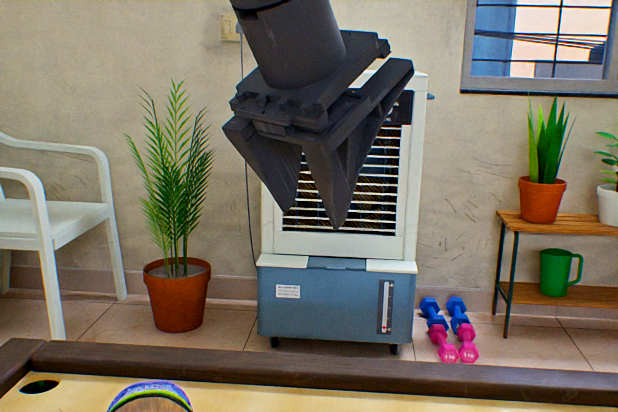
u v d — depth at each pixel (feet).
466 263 8.291
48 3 7.805
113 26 7.821
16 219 7.207
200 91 7.953
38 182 6.479
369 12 7.564
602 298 7.671
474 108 7.768
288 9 1.151
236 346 7.268
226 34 7.657
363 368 2.344
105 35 7.857
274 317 6.917
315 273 6.750
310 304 6.847
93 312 8.083
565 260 7.534
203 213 8.370
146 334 7.507
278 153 1.456
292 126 1.256
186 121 8.066
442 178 8.022
